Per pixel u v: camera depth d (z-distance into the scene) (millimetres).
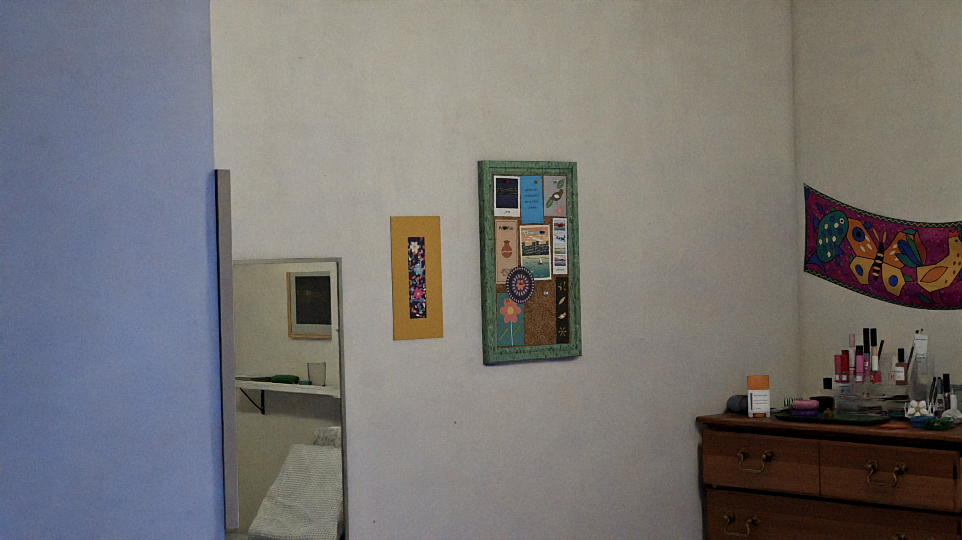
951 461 4503
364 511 4532
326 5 4475
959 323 5069
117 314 2464
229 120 4302
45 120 2402
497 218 4784
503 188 4796
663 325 5180
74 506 2423
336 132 4490
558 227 4914
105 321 2453
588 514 4996
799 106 5510
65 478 2415
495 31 4807
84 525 2431
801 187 5513
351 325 4513
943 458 4521
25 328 2382
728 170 5351
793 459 4912
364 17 4546
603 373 5035
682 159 5233
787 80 5513
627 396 5091
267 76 4368
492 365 4790
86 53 2440
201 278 2545
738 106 5379
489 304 4756
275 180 4379
